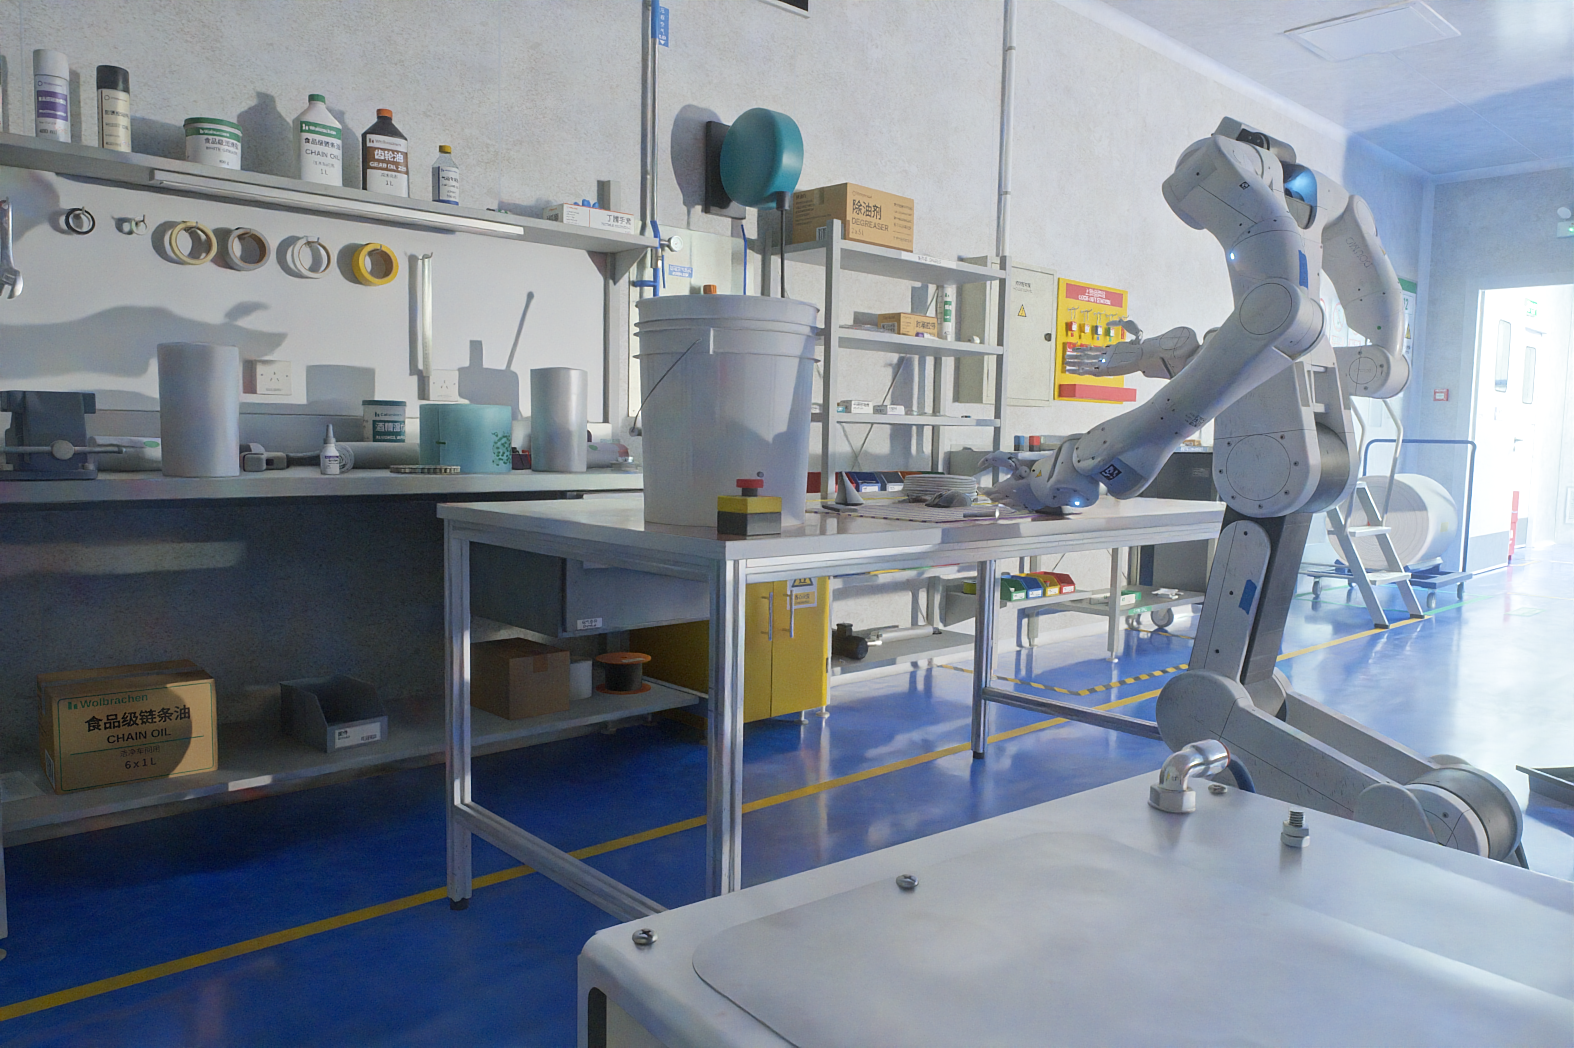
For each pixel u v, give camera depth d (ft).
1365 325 6.086
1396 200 25.712
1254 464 5.648
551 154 10.814
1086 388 16.898
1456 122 22.335
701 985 0.767
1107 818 1.125
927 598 15.226
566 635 8.868
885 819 9.103
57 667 8.329
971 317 15.104
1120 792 1.209
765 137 11.426
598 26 11.056
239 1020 5.807
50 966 6.332
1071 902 0.913
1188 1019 0.729
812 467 13.545
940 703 13.142
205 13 8.662
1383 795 5.160
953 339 15.177
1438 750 11.475
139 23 8.363
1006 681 14.411
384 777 9.933
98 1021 5.760
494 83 10.353
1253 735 5.710
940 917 0.880
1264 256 4.857
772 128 11.369
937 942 0.836
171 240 8.436
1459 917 0.900
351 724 8.398
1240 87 20.146
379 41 9.600
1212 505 8.577
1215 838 1.073
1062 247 16.754
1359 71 19.446
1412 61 18.871
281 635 9.431
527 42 10.547
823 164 13.280
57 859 7.893
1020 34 15.666
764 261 12.770
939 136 14.661
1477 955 0.832
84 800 7.119
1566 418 37.323
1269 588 5.797
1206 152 5.163
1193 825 1.108
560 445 8.883
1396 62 18.942
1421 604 22.247
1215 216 5.090
